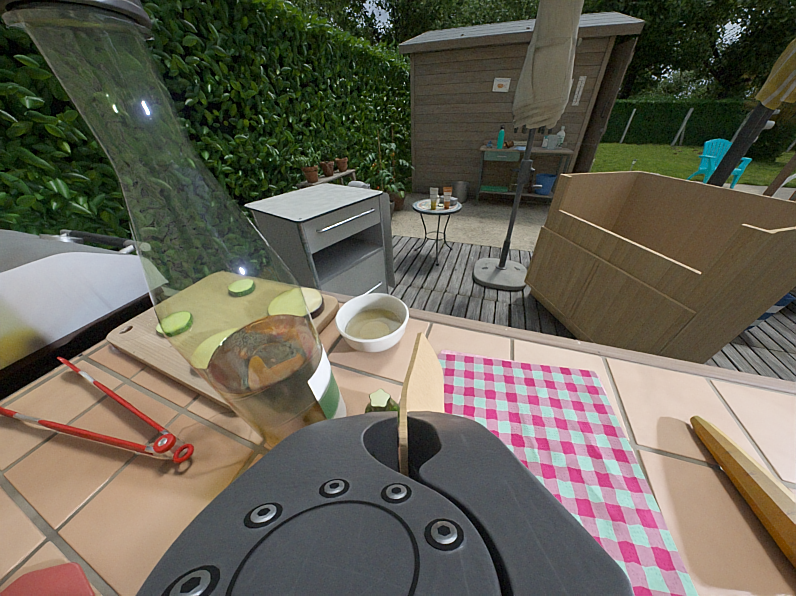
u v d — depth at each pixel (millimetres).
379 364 296
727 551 151
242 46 1705
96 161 1192
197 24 1484
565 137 3219
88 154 1133
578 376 268
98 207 1229
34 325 313
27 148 980
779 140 7287
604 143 13246
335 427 78
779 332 1458
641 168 6319
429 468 51
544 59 1156
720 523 163
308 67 2264
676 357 1088
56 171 1045
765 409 227
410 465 96
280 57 2096
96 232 1233
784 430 210
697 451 202
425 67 3255
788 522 145
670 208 1302
